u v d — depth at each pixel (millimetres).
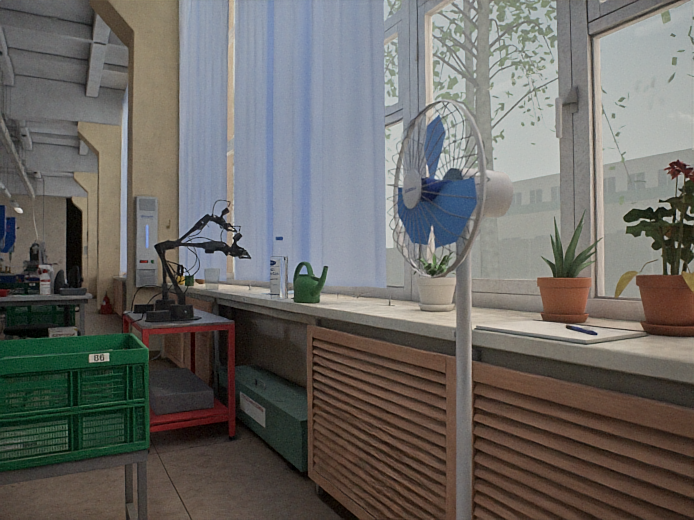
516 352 1086
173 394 2663
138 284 4880
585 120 1470
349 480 1742
